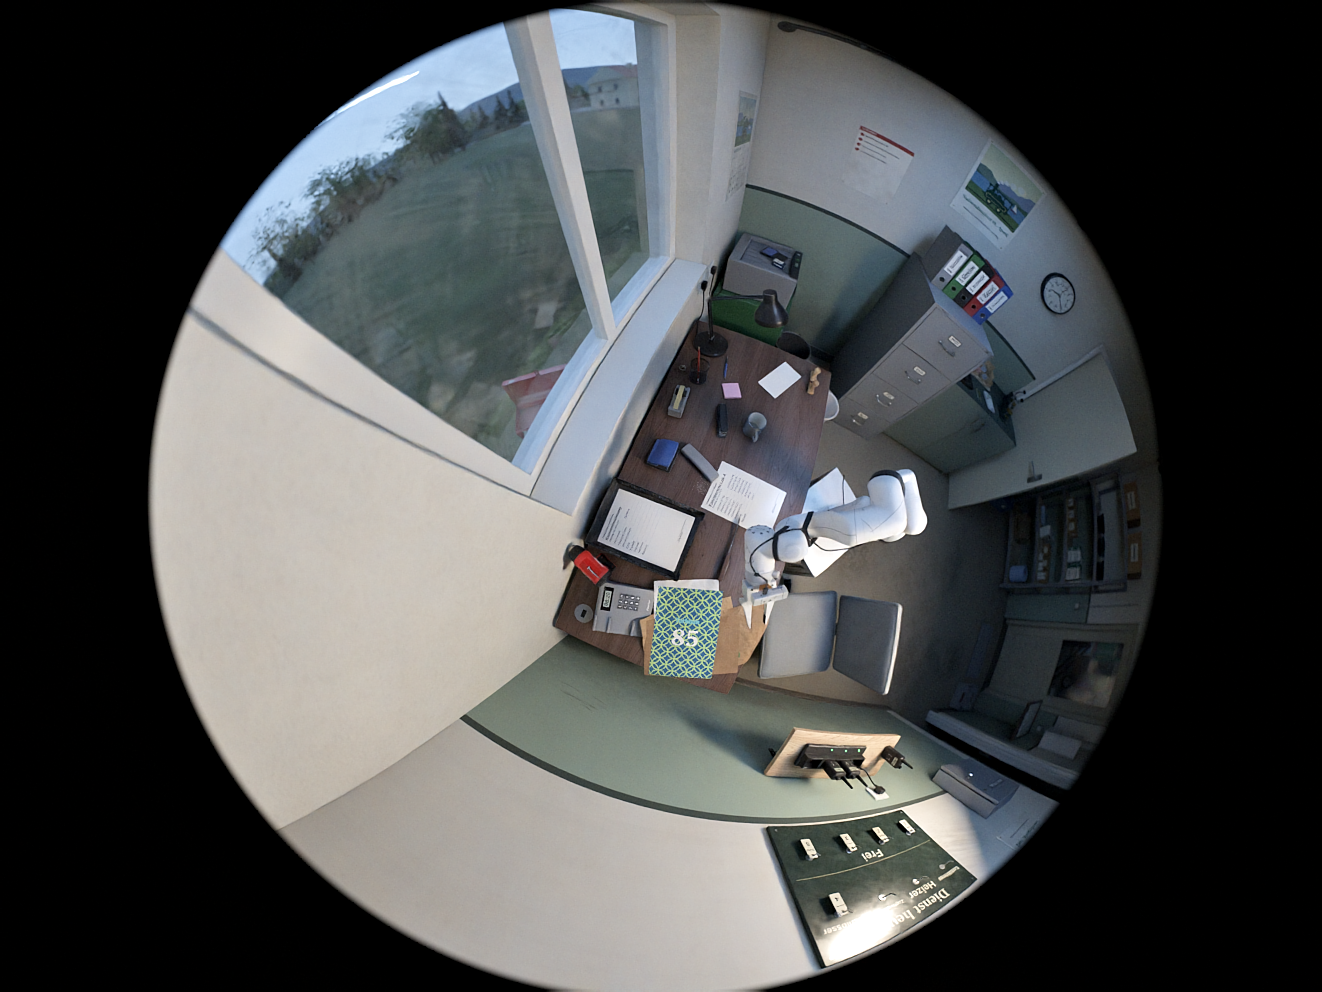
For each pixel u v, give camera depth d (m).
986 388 1.003
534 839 0.233
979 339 0.624
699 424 1.158
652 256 1.002
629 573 1.055
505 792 0.326
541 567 0.760
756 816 0.423
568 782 0.438
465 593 0.436
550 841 0.242
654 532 1.012
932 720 1.289
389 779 0.182
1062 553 0.819
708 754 0.728
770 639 1.244
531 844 0.218
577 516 0.903
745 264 1.116
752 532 0.639
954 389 1.053
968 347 0.702
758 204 1.014
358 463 0.179
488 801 0.280
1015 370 0.786
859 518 0.532
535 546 0.676
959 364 0.821
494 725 0.524
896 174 0.382
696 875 0.215
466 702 0.505
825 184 0.690
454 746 0.377
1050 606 0.815
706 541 1.069
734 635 0.994
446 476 0.317
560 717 0.698
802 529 0.604
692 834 0.347
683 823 0.384
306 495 0.124
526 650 0.847
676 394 1.141
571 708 0.772
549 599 0.920
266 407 0.063
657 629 1.001
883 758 0.570
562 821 0.308
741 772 0.643
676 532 1.010
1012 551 1.524
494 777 0.354
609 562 1.043
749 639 0.987
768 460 1.121
